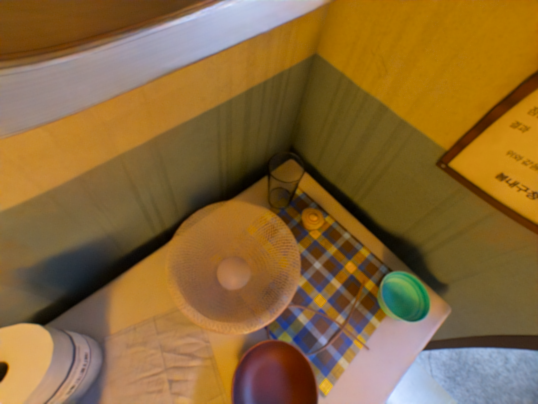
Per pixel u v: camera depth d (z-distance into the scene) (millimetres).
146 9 106
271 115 783
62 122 420
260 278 697
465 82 523
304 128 906
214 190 862
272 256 747
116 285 681
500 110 499
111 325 641
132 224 705
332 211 829
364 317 698
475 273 723
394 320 703
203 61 508
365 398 623
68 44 93
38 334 459
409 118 631
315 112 833
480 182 587
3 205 456
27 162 429
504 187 563
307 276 731
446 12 496
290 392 606
